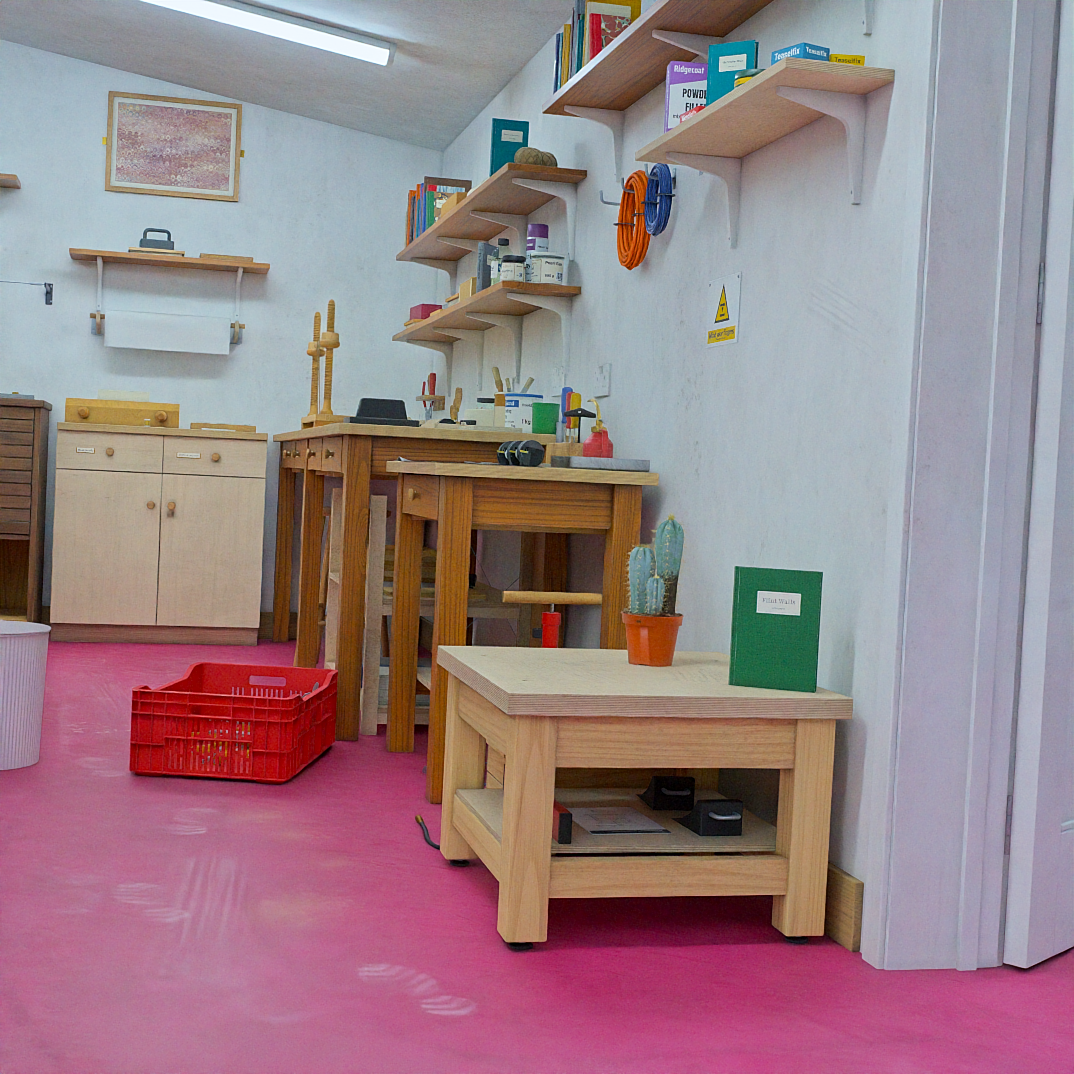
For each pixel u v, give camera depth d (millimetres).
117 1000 2283
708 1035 2259
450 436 4524
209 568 6633
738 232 3416
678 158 3385
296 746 3935
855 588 2779
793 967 2599
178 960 2478
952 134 2565
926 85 2561
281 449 6881
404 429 4492
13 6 6101
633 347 4139
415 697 4389
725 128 3131
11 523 6258
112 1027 2174
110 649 6371
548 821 2604
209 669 4451
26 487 6265
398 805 3695
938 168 2562
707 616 3510
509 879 2594
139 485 6551
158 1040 2134
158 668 5872
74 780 3796
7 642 3851
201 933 2624
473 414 5210
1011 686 2636
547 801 2602
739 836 2827
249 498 6658
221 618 6654
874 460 2726
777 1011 2377
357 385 7078
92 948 2516
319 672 4430
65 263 6765
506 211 5338
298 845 3261
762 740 2696
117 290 6819
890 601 2613
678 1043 2221
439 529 3745
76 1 5857
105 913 2711
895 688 2594
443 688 3721
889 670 2607
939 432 2584
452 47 5494
